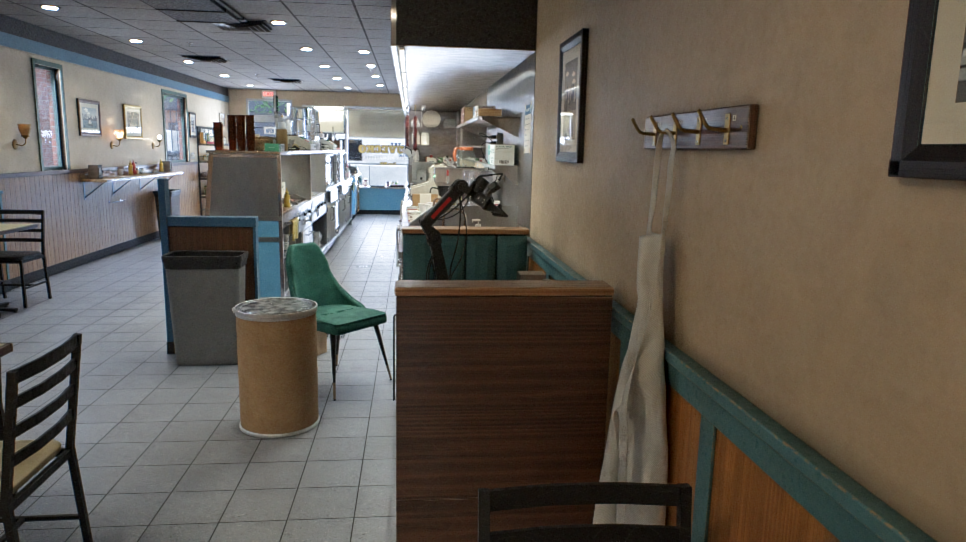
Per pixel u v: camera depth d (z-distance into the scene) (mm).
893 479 983
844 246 1095
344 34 7464
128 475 3111
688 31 1713
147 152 10454
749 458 1378
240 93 15051
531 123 3918
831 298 1128
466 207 4255
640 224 2067
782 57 1279
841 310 1102
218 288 4573
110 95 9162
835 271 1118
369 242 10912
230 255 4777
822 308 1153
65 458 2350
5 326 5545
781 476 1242
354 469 3217
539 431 2241
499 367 2187
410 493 2230
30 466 2182
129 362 4707
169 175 11409
